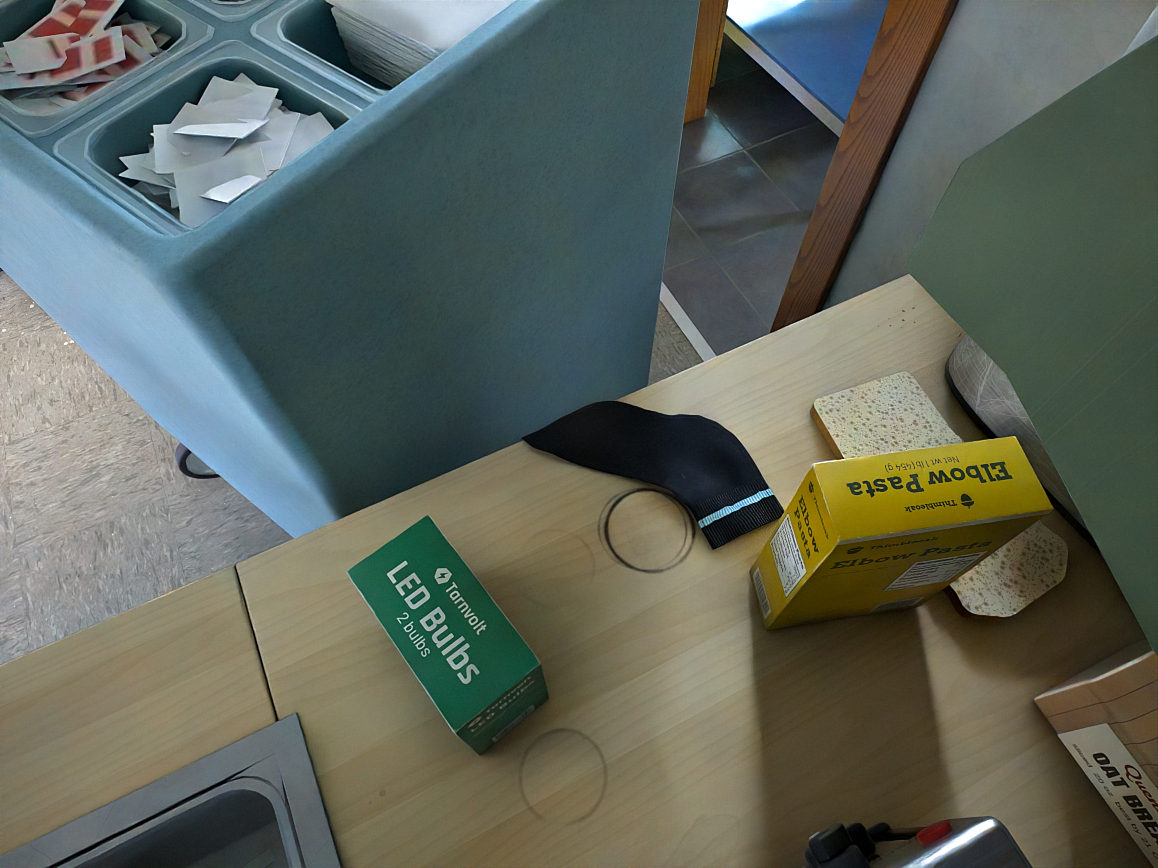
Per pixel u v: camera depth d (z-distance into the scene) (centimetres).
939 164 86.1
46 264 65.9
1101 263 18.7
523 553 59.6
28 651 145.3
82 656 55.6
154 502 161.2
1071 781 51.2
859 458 42.4
